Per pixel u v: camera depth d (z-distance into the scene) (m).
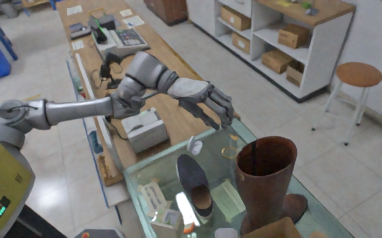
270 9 2.699
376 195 1.832
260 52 3.020
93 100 0.917
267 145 0.614
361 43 2.160
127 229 1.868
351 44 2.245
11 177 0.811
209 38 3.801
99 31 1.707
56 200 2.112
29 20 5.233
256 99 2.721
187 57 3.488
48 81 3.462
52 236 1.269
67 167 2.351
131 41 1.900
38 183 2.257
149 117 1.179
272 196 0.593
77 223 1.945
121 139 1.270
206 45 3.663
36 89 3.354
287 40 2.436
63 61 3.817
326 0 2.197
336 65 2.472
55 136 2.669
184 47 3.693
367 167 2.000
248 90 2.842
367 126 2.288
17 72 3.738
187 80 0.615
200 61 3.379
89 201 2.070
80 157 2.421
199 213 0.875
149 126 1.137
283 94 2.728
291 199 0.858
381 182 1.898
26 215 1.109
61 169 2.342
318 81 2.490
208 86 0.586
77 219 1.968
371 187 1.879
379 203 1.789
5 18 5.478
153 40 1.990
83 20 2.459
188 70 1.637
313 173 2.018
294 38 2.364
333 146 2.178
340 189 1.896
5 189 0.785
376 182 1.902
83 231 1.629
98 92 1.579
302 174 2.024
